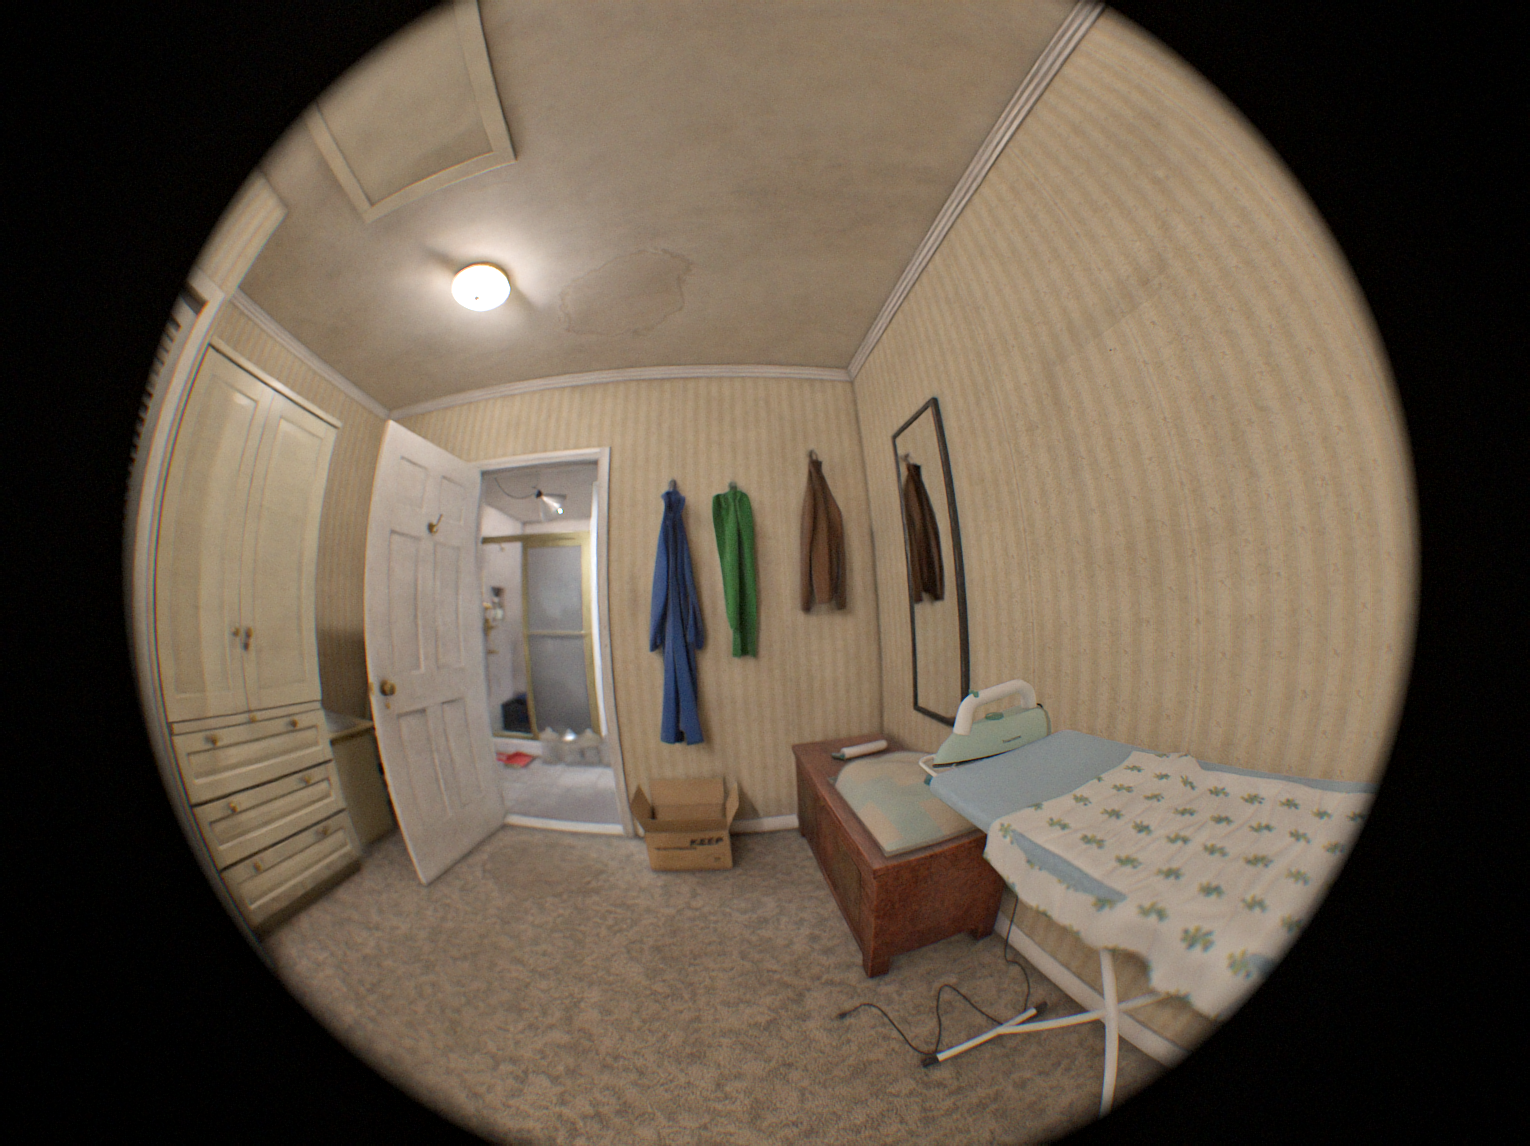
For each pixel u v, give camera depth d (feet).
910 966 2.583
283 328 2.164
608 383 6.752
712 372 7.004
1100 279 1.852
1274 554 0.952
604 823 6.151
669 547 6.065
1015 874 1.180
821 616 6.778
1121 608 2.198
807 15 1.005
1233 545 1.257
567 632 9.843
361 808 3.341
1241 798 0.651
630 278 4.450
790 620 6.697
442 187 1.980
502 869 4.029
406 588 4.202
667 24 1.008
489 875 3.774
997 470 3.627
